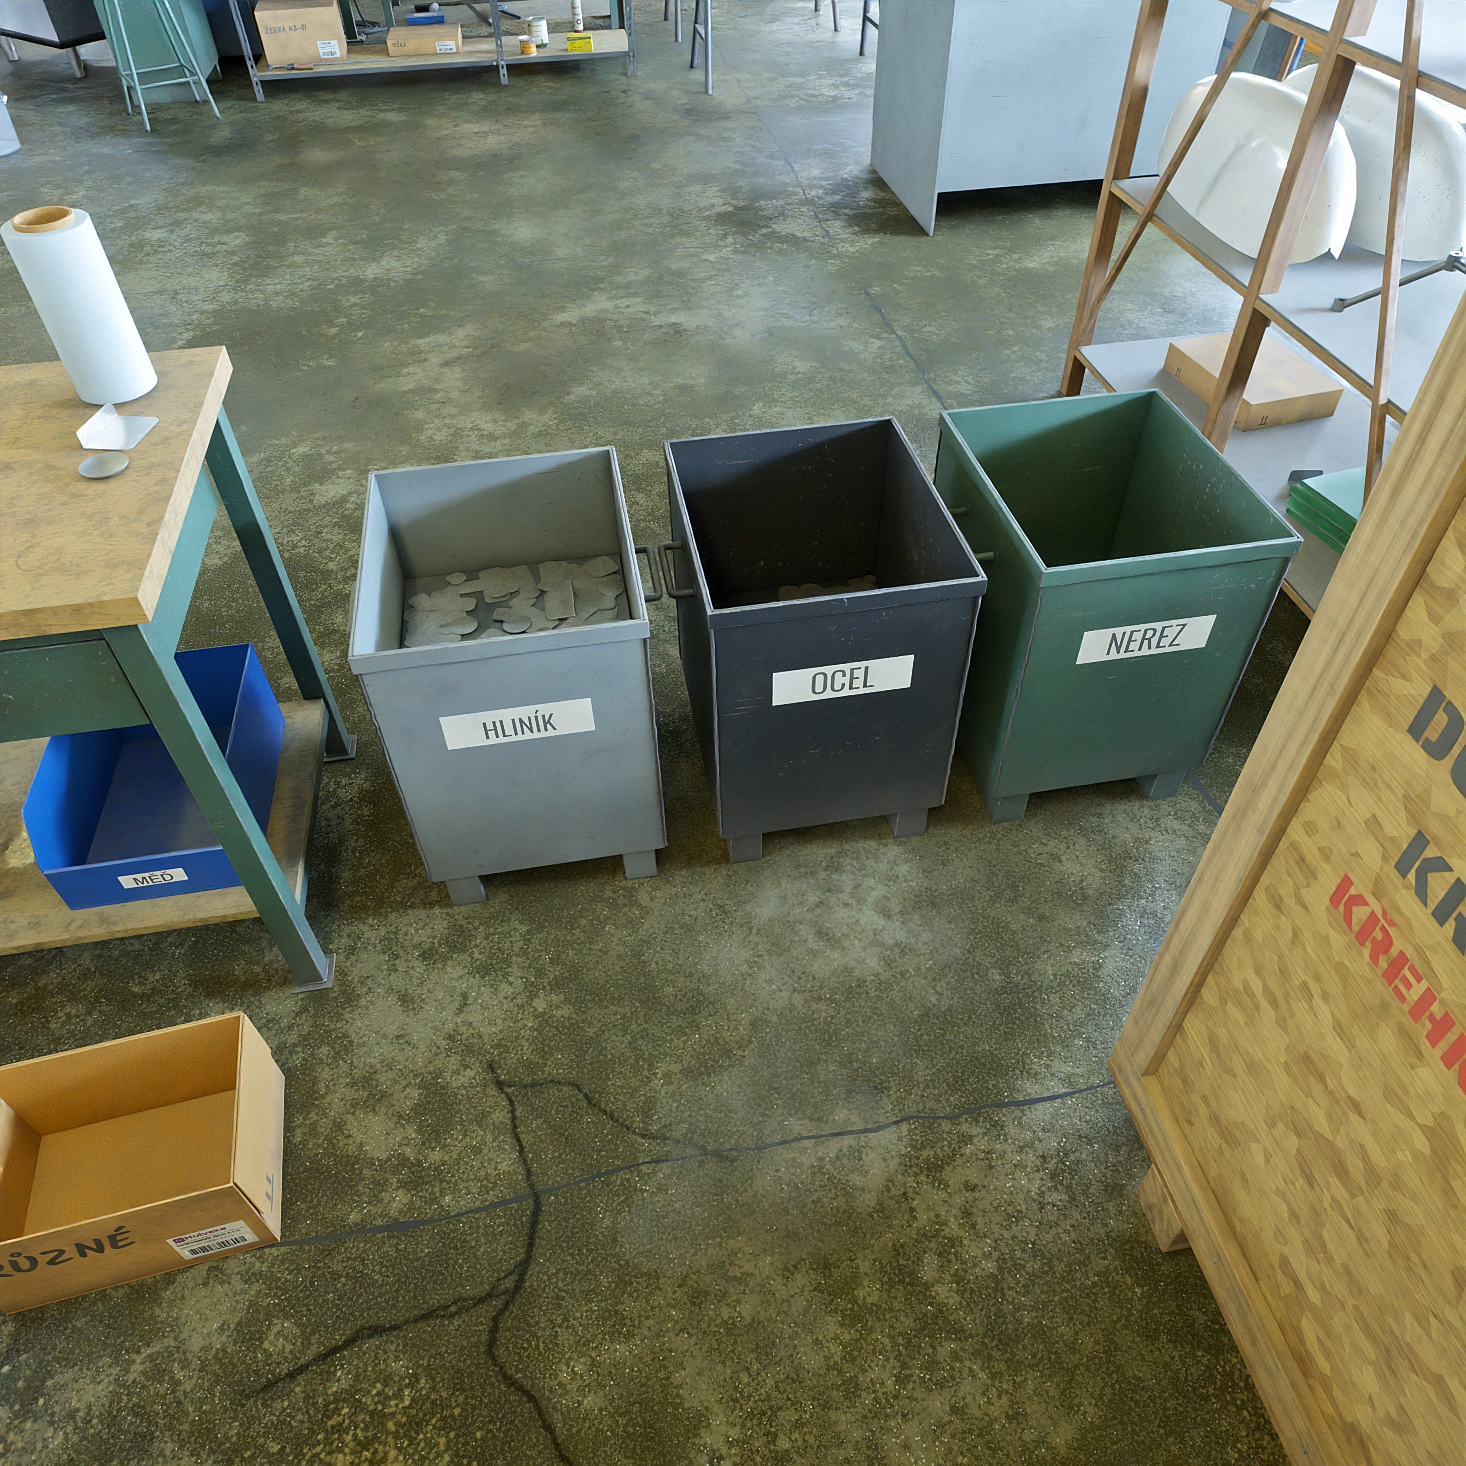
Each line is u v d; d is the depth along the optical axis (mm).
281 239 4322
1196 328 3614
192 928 1960
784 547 2149
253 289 3978
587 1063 1758
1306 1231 1211
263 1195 1516
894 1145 1652
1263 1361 1299
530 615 1949
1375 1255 1097
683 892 1998
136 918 1770
